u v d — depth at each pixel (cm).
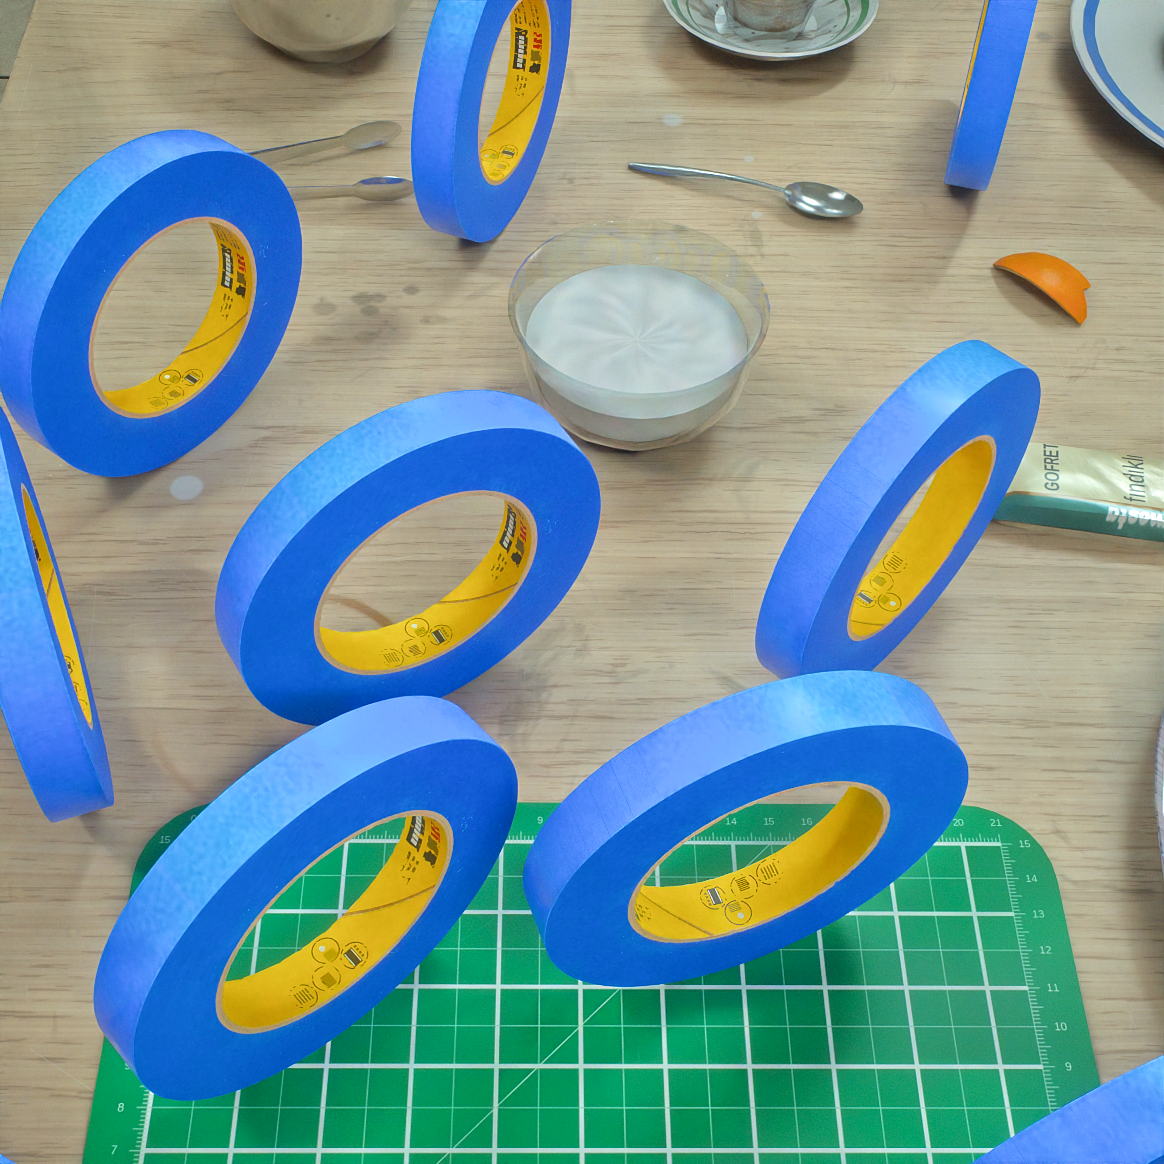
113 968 41.0
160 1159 47.7
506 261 72.5
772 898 50.2
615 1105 49.1
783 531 63.3
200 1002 42.5
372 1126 48.5
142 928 40.3
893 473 48.9
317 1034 49.0
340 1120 48.6
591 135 78.1
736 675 59.1
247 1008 46.3
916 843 49.6
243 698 57.9
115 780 55.8
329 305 70.4
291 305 65.5
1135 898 54.0
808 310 71.0
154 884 40.3
